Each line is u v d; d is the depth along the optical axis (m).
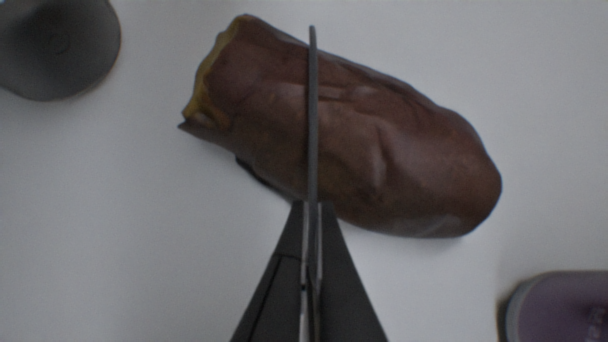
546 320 0.159
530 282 0.188
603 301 0.136
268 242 0.209
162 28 0.235
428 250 0.208
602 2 0.238
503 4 0.238
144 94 0.226
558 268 0.206
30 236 0.210
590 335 0.135
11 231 0.210
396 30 0.234
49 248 0.208
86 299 0.203
